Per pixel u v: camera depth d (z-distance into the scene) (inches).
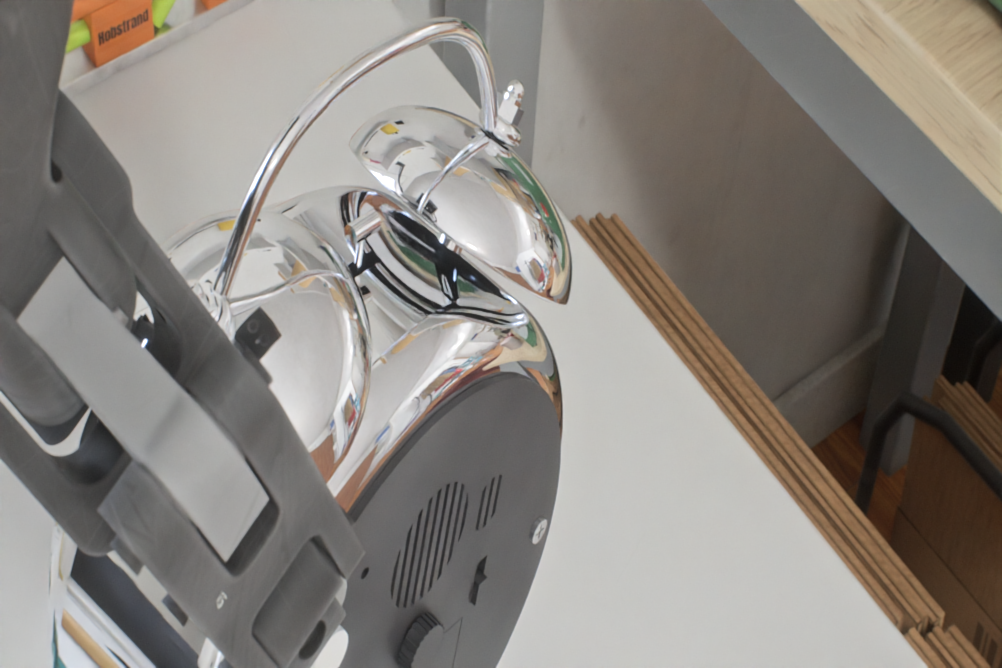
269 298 13.02
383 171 14.49
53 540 14.65
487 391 14.40
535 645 27.89
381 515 13.79
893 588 40.01
